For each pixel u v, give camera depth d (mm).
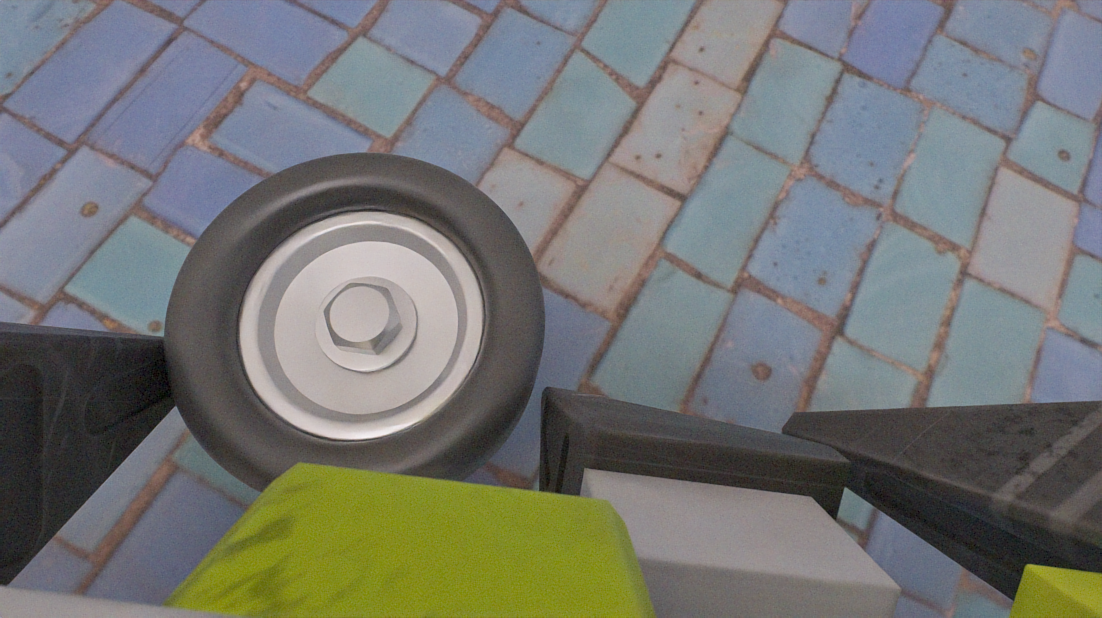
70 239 138
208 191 144
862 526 134
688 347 143
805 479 58
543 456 95
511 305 95
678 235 151
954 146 165
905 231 156
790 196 157
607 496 51
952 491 62
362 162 101
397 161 101
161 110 149
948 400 144
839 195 158
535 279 98
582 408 68
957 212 159
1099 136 170
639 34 167
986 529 63
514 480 131
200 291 92
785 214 155
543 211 150
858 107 166
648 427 59
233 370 91
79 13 155
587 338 141
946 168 163
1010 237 158
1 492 66
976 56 174
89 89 149
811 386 142
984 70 173
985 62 174
